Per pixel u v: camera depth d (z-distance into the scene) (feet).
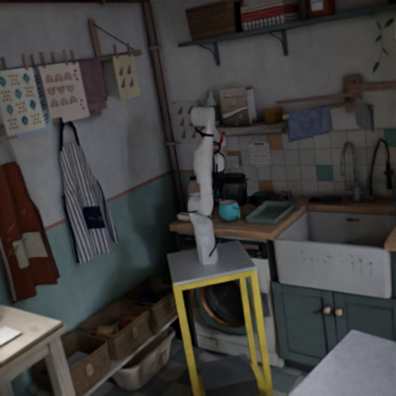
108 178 10.140
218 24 9.233
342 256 7.785
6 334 6.460
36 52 8.616
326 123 8.709
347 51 8.728
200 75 10.593
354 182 9.158
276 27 8.535
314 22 8.145
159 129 11.468
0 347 6.223
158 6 10.650
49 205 8.927
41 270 8.602
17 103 7.103
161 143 11.541
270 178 10.371
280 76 9.578
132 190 10.752
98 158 9.895
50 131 8.905
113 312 10.023
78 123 9.443
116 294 10.419
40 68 7.417
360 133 9.015
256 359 8.919
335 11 8.331
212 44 10.198
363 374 4.798
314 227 9.566
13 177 8.145
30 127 7.293
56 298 9.109
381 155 8.923
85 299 9.700
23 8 8.378
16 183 8.176
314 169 9.746
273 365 9.449
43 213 8.822
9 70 6.984
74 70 8.337
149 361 9.571
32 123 7.320
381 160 8.951
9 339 6.328
